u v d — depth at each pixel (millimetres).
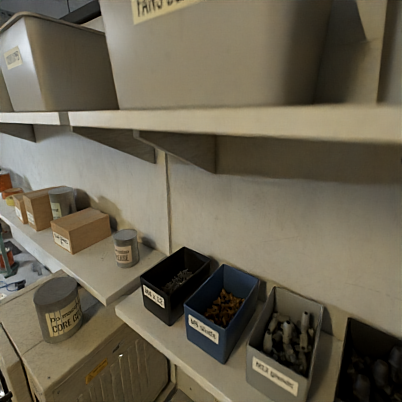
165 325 497
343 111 162
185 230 667
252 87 227
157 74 295
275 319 462
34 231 900
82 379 562
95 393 601
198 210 620
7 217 1025
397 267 381
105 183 875
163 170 668
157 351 794
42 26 465
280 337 426
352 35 360
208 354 434
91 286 611
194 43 251
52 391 503
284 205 473
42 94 502
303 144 426
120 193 829
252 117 203
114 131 555
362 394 302
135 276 647
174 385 887
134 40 302
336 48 366
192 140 465
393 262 382
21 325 640
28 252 1750
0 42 568
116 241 661
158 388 833
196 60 256
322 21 291
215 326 400
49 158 1139
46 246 798
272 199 486
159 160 668
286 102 241
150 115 279
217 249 610
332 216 423
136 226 814
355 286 426
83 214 843
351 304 437
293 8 203
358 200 393
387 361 386
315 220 443
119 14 305
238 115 210
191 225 648
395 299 392
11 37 516
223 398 376
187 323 449
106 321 650
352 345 417
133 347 693
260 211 509
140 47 299
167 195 686
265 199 496
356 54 353
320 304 440
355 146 379
